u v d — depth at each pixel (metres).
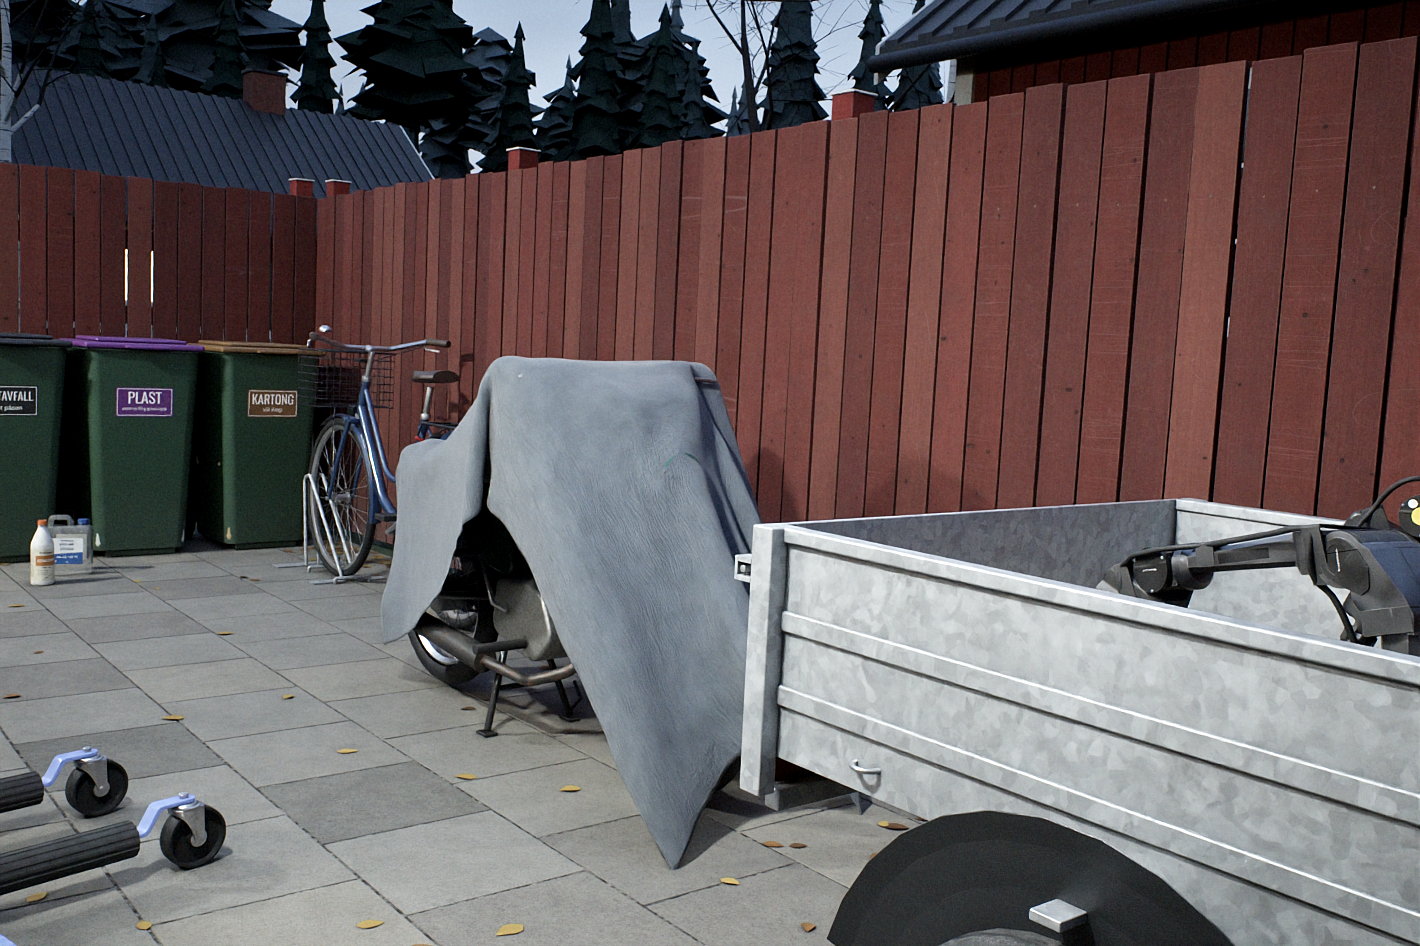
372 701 3.777
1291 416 2.710
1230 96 2.800
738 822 2.965
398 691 3.896
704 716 2.876
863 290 3.680
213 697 3.738
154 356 5.781
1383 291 2.558
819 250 3.820
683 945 2.344
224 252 6.542
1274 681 1.309
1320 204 2.651
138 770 3.107
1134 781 1.439
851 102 3.767
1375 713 1.231
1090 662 1.480
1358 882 1.247
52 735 3.331
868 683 1.760
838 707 1.798
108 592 5.080
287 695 3.784
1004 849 1.432
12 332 5.992
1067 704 1.498
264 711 3.627
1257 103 2.752
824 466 3.825
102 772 2.799
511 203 5.223
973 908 1.470
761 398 4.044
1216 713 1.359
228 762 3.195
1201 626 1.359
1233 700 1.344
